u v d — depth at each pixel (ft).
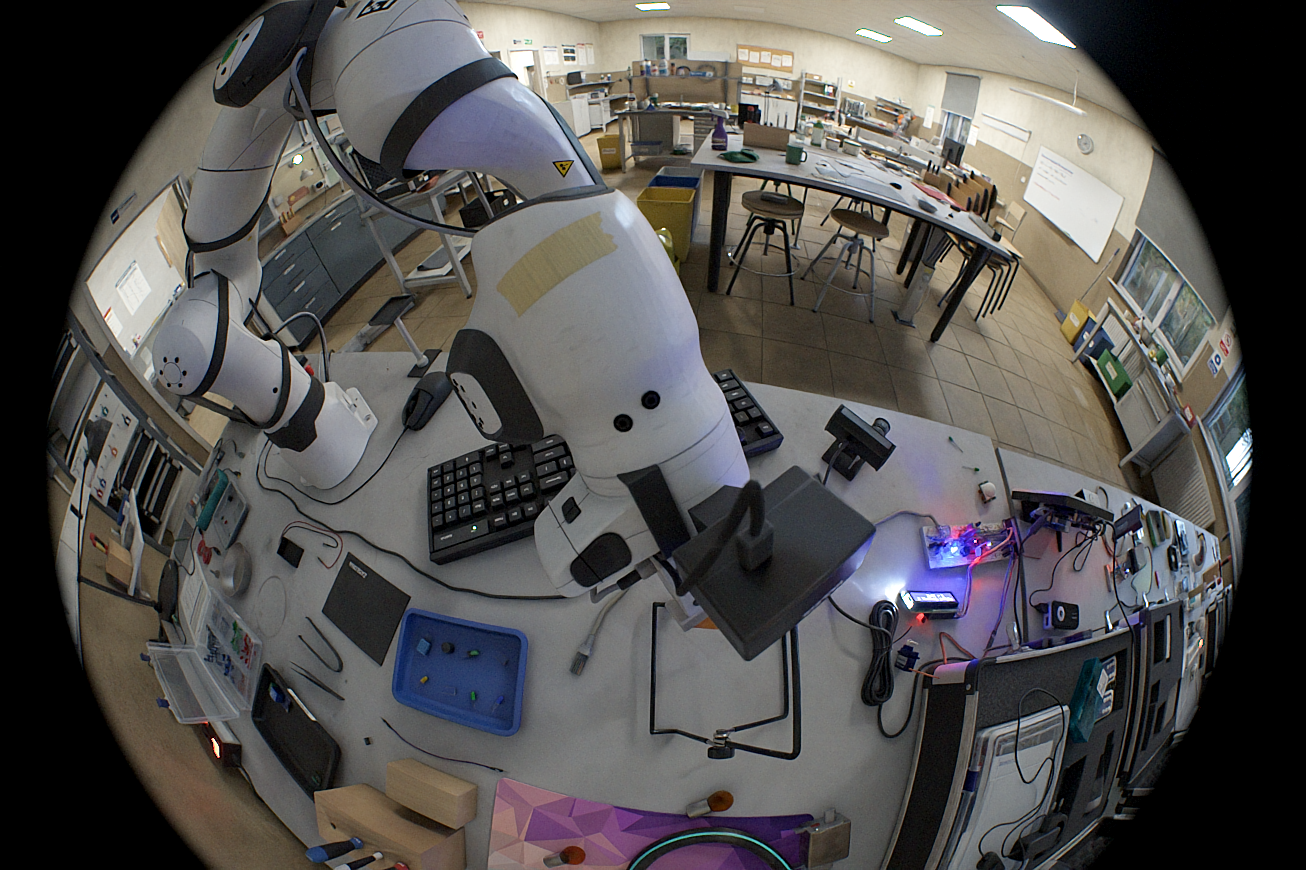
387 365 1.904
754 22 11.661
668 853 0.701
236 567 1.177
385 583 1.201
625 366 0.453
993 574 1.087
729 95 8.635
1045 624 0.893
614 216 0.398
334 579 1.205
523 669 1.010
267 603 1.107
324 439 1.316
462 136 0.477
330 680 0.966
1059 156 3.645
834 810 0.696
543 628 1.135
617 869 0.665
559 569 0.548
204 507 1.283
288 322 1.112
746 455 1.400
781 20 10.257
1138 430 2.944
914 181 4.633
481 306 0.525
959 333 5.609
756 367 5.024
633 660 1.075
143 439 1.539
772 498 0.459
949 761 0.590
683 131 16.603
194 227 0.304
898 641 1.024
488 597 1.191
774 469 1.414
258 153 0.347
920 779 0.663
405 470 1.487
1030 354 5.441
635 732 0.949
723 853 0.688
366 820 0.509
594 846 0.718
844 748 0.854
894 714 0.886
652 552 0.587
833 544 0.391
